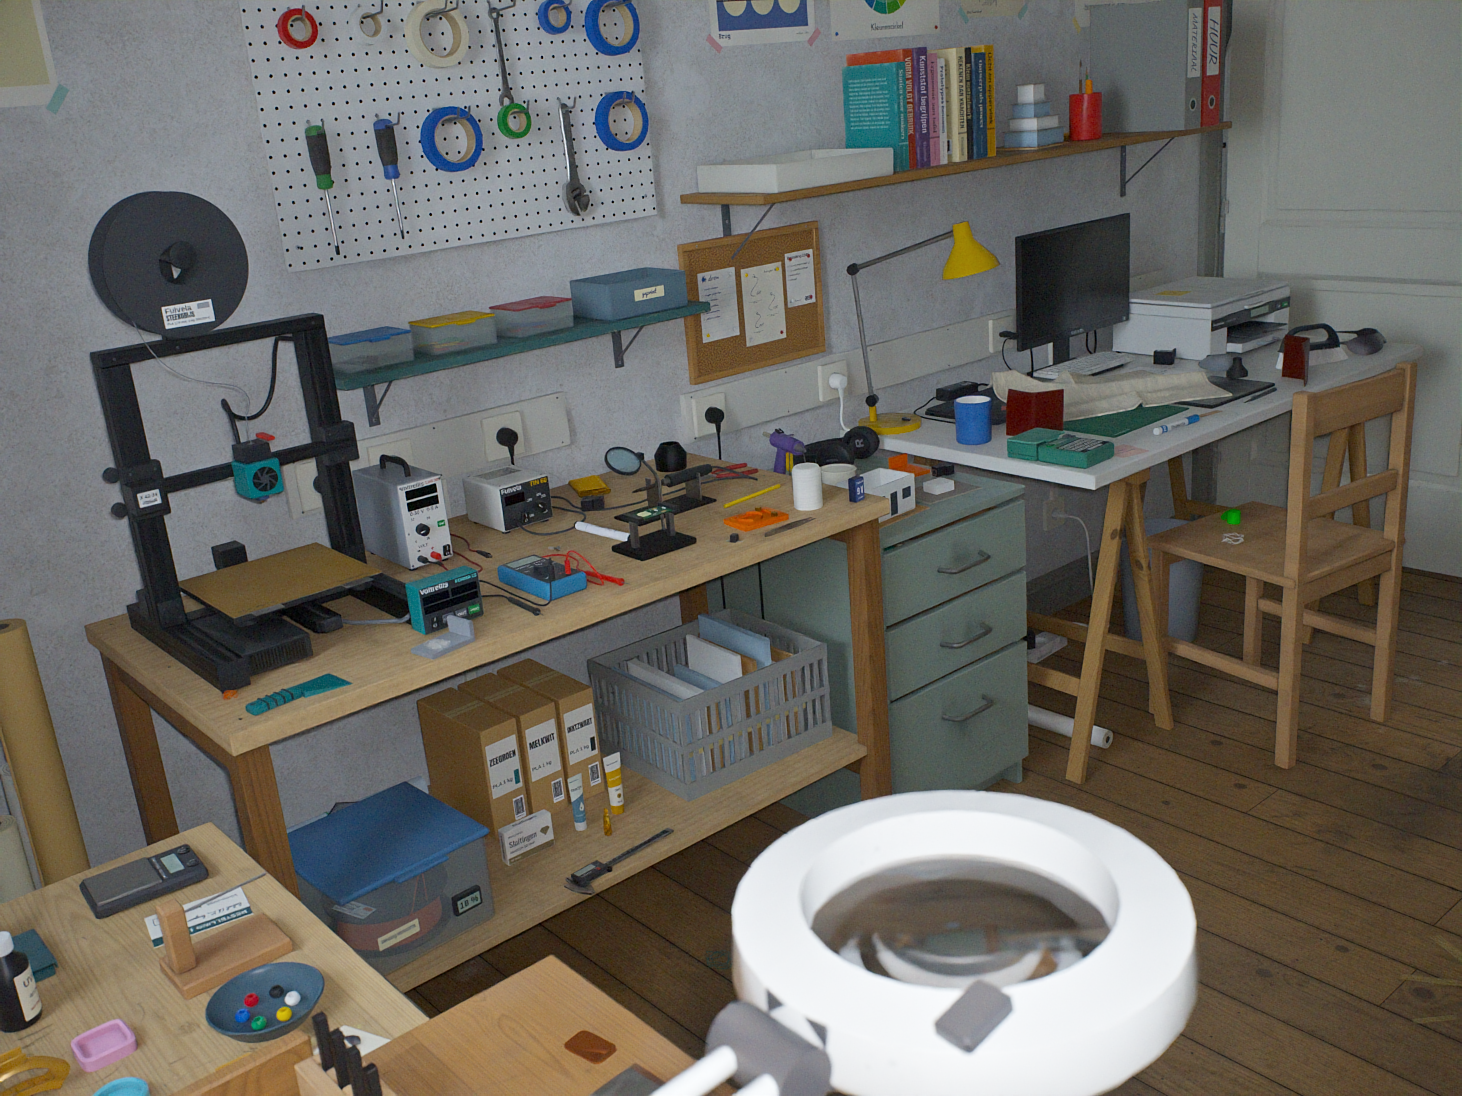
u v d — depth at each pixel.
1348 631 3.270
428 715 2.538
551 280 2.731
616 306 2.653
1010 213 3.595
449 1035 0.997
